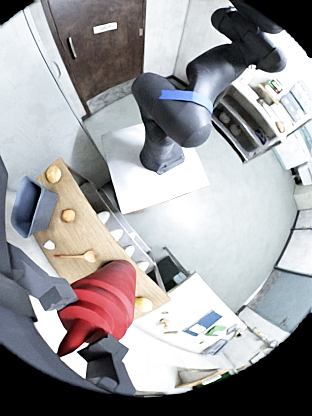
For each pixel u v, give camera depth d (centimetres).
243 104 115.5
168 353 29.7
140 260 80.0
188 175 59.7
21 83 17.5
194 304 50.0
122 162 60.4
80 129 53.3
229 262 121.0
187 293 52.1
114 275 9.5
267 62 8.3
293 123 61.9
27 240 38.5
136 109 161.8
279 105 67.7
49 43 40.7
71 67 79.5
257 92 84.6
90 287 6.1
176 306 50.2
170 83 24.0
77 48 63.2
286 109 61.4
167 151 44.5
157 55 120.0
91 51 75.0
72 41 52.9
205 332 42.3
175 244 127.2
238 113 114.6
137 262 79.2
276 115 80.2
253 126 112.0
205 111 22.1
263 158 153.1
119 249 44.3
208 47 85.8
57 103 33.7
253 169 147.8
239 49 11.3
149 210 134.5
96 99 140.4
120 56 98.8
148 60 123.2
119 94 157.3
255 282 110.0
